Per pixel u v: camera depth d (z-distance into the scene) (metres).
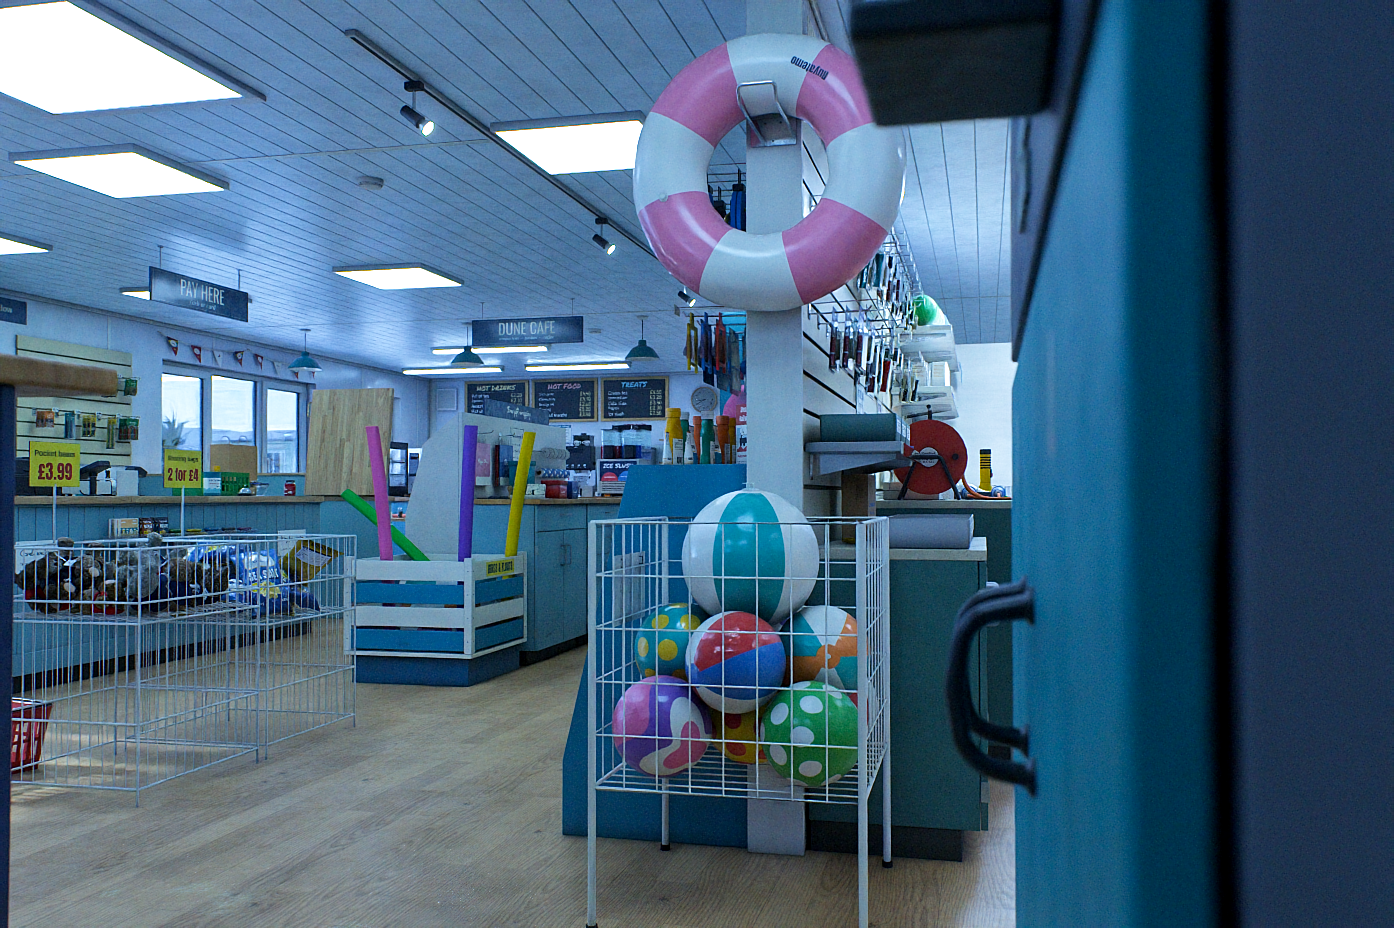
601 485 10.924
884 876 2.752
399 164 4.906
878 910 2.528
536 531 6.165
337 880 2.734
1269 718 0.205
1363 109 0.203
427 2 3.303
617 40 3.575
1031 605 0.592
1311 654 0.204
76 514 5.652
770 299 2.782
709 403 12.966
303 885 2.701
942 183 5.214
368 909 2.542
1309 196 0.205
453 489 6.273
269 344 10.711
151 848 2.992
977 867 2.820
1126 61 0.215
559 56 3.704
